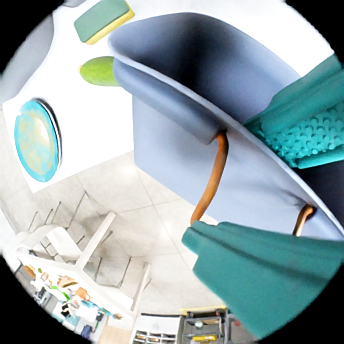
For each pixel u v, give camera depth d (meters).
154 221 1.497
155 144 0.128
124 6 0.173
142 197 1.418
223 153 0.066
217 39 0.129
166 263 1.715
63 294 0.938
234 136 0.071
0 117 1.371
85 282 0.888
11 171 1.662
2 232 1.900
